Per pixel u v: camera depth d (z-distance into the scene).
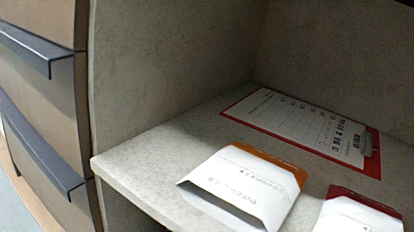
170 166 0.350
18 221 0.594
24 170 0.615
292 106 0.601
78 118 0.306
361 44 0.546
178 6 0.372
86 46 0.279
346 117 0.612
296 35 0.625
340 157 0.431
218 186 0.282
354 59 0.566
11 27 0.374
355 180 0.382
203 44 0.466
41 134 0.410
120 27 0.299
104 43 0.288
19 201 0.660
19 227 0.578
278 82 0.689
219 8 0.464
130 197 0.301
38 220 0.627
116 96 0.337
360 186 0.369
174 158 0.368
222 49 0.531
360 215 0.264
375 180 0.388
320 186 0.359
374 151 0.472
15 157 0.651
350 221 0.254
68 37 0.267
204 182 0.284
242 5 0.531
